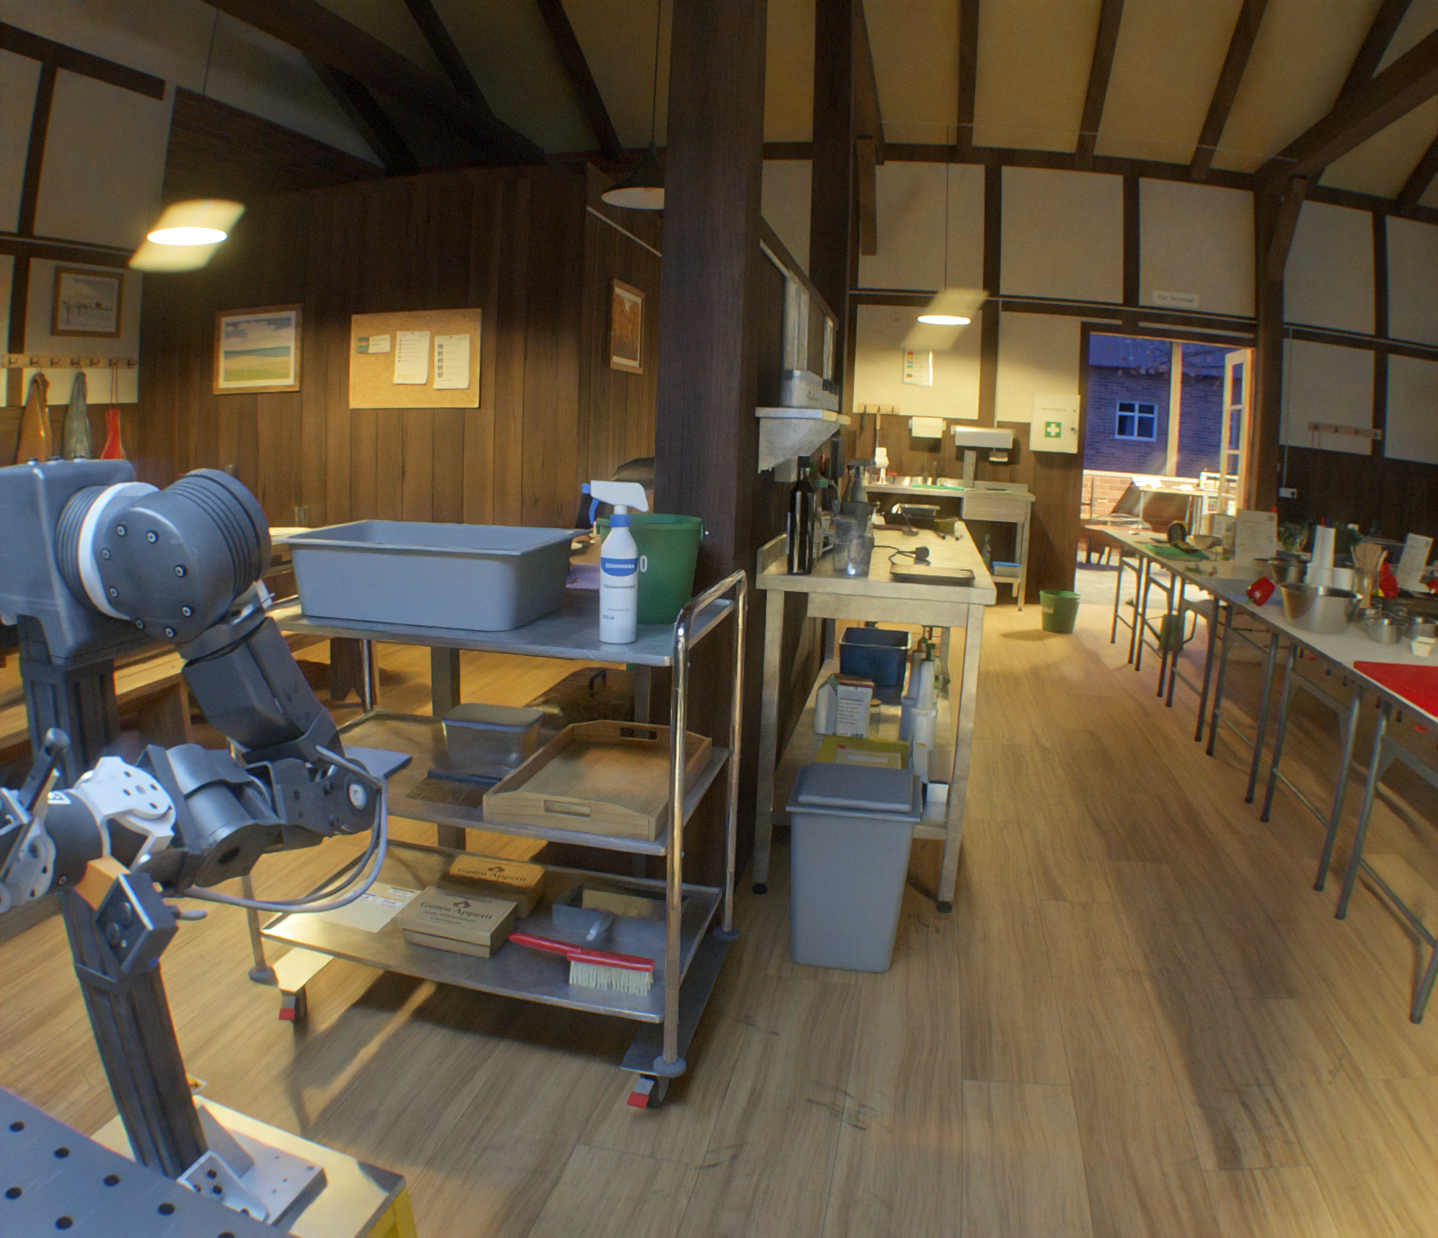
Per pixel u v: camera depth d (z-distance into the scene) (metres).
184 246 5.504
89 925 0.720
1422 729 1.970
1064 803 3.426
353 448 5.458
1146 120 6.612
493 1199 1.469
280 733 0.696
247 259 5.416
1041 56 6.198
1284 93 5.874
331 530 1.943
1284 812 3.275
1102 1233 1.368
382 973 2.177
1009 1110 1.744
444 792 1.807
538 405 5.183
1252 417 7.256
